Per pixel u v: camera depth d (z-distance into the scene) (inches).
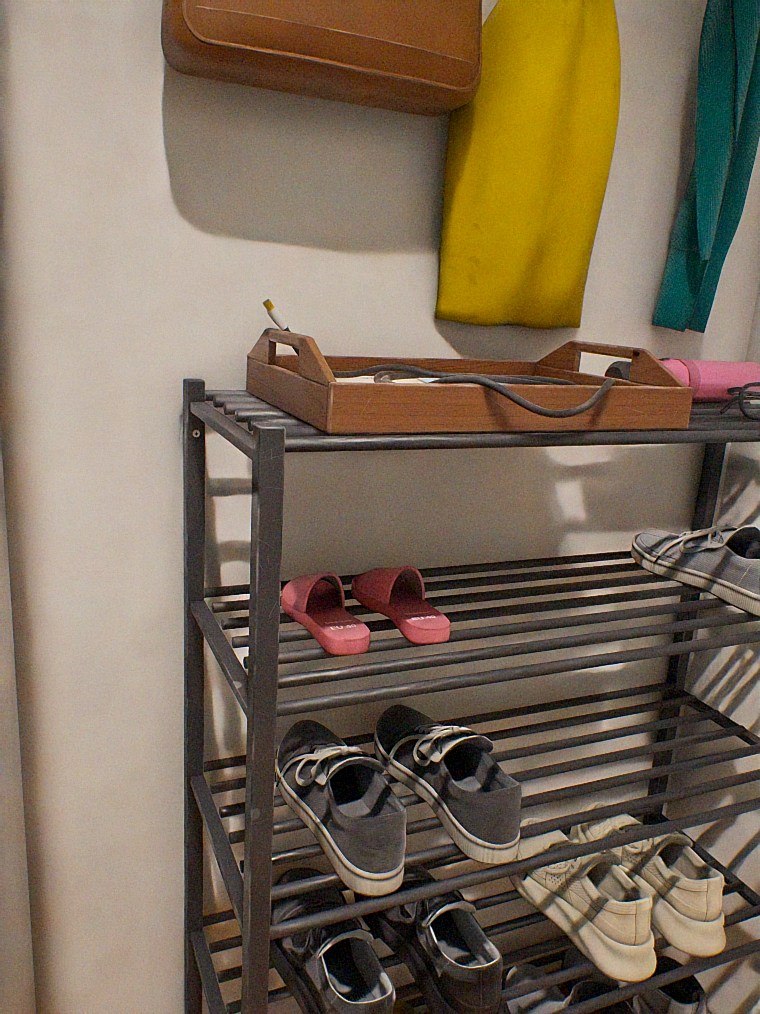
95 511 33.51
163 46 28.16
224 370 34.09
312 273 34.49
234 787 36.16
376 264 35.51
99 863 37.79
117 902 38.71
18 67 28.46
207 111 31.23
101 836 37.47
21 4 28.02
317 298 34.86
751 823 46.69
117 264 31.38
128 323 32.10
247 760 25.98
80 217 30.45
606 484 43.87
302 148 32.98
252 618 24.48
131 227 31.24
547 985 37.24
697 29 38.77
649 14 37.56
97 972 39.28
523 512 42.16
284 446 23.14
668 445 44.89
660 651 31.90
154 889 39.33
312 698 26.32
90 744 36.08
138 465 33.71
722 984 49.31
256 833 26.20
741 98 36.50
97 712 35.82
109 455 33.14
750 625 46.06
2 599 23.91
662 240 41.15
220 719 38.33
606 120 32.58
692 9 38.38
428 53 29.18
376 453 37.91
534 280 35.41
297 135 32.77
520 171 32.34
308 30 27.33
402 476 38.78
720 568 37.48
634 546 42.10
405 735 37.11
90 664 35.12
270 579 24.04
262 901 27.00
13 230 29.70
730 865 48.27
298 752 35.34
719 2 36.16
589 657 30.68
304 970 34.93
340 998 31.74
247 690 27.53
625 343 41.92
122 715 36.32
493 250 34.14
